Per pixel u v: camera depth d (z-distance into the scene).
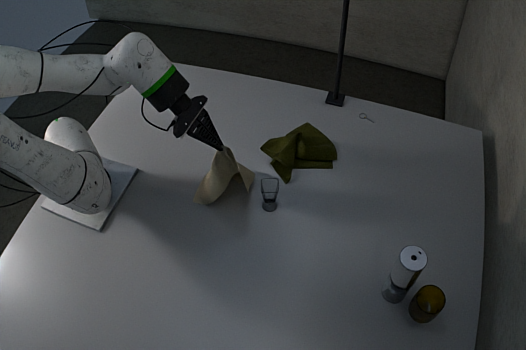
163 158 1.296
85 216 1.140
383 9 2.618
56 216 1.156
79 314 0.960
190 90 1.505
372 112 1.418
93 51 3.155
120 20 3.460
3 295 0.977
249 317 0.968
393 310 0.966
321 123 1.384
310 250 1.084
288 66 2.920
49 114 2.673
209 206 1.178
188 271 1.049
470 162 1.268
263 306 0.986
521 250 0.887
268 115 1.411
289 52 3.034
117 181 1.222
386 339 0.918
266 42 3.125
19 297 0.978
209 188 1.172
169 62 0.942
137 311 0.974
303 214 1.157
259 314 0.973
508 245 0.989
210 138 1.045
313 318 0.963
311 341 0.925
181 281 1.030
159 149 1.320
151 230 1.128
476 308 0.948
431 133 1.353
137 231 1.126
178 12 3.212
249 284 1.025
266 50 3.054
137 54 0.884
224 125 1.383
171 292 1.010
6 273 1.023
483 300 1.054
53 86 0.887
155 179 1.242
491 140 1.396
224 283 1.027
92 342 0.913
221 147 1.060
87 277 1.030
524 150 1.025
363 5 2.652
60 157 0.833
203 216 1.157
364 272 1.038
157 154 1.307
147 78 0.909
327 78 2.829
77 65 0.906
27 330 0.918
